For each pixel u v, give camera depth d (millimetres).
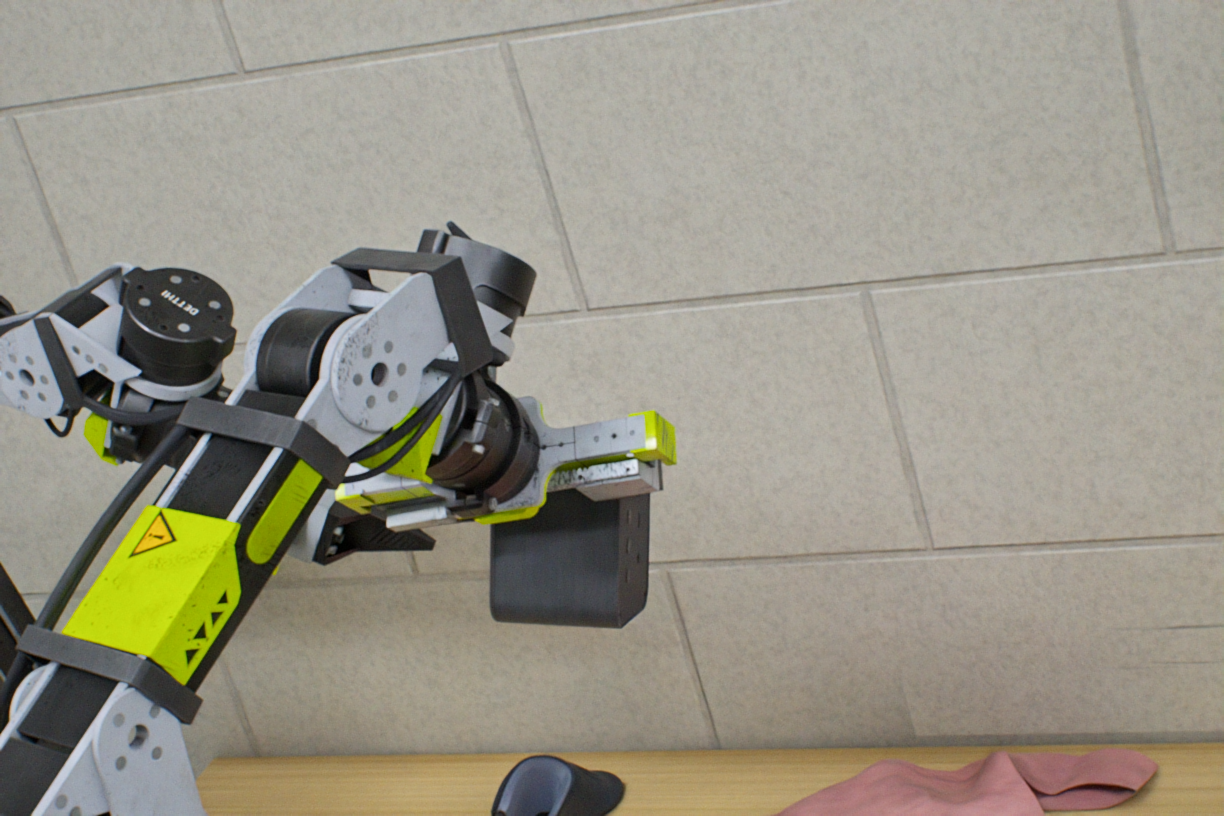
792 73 1650
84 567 1231
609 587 1466
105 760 1159
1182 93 1564
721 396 1789
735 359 1770
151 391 1488
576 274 1783
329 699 2062
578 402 1835
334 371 1234
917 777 1800
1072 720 1816
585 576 1468
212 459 1248
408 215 1809
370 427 1251
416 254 1298
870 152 1658
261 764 2099
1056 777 1782
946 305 1692
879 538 1800
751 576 1855
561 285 1792
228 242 1876
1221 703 1765
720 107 1681
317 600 2015
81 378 1537
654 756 1951
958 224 1660
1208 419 1664
